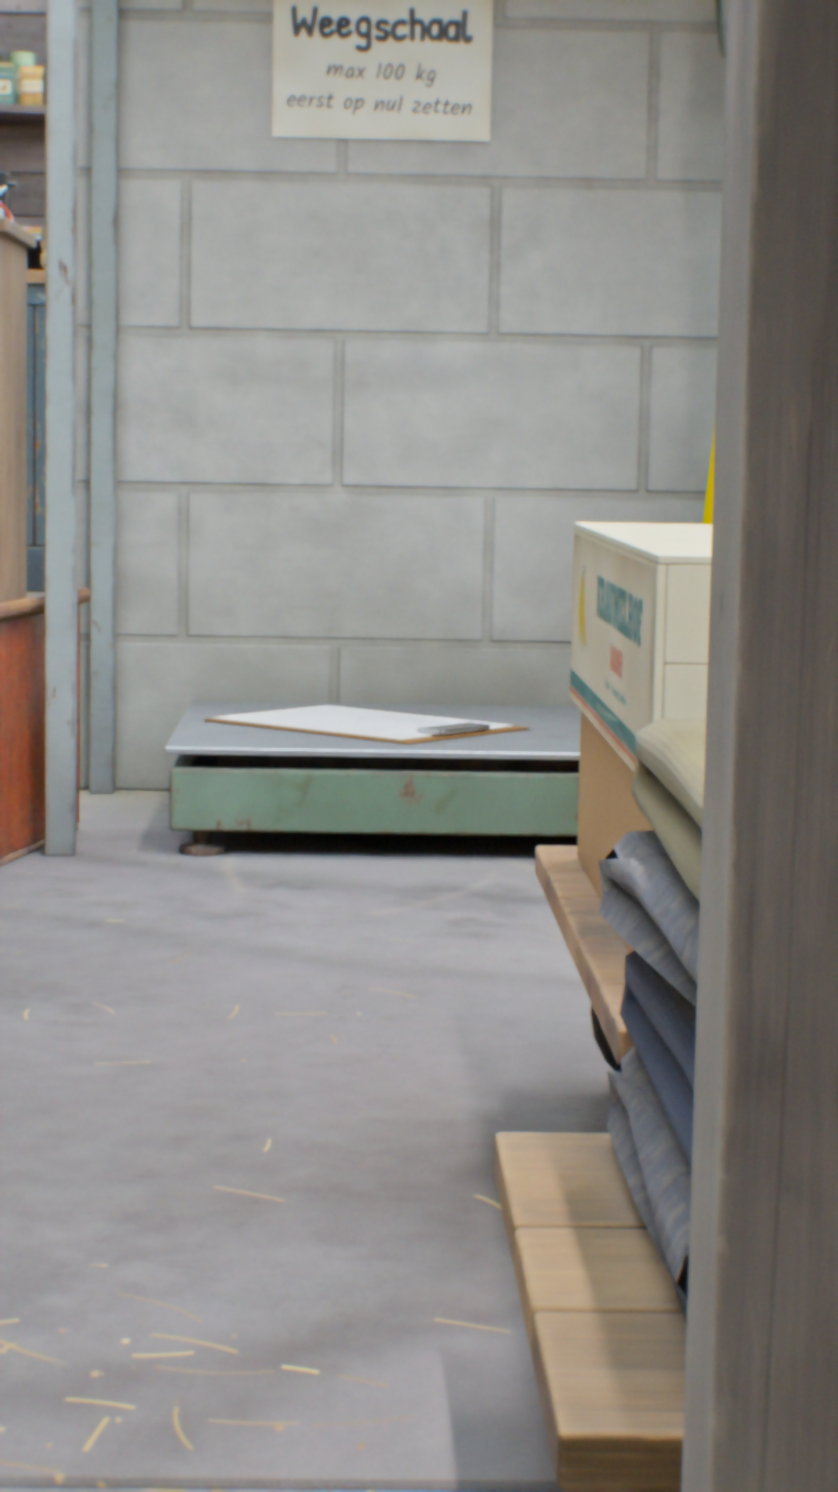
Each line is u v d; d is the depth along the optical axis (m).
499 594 3.447
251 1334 1.385
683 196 3.392
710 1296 0.759
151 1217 1.588
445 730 3.027
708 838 0.778
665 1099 1.110
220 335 3.401
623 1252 1.118
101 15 3.311
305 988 2.251
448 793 2.926
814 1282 0.751
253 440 3.416
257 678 3.452
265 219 3.382
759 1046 0.742
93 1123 1.801
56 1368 1.330
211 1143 1.755
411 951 2.420
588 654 1.732
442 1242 1.549
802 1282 0.751
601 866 1.263
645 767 1.250
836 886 0.737
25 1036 2.054
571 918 1.647
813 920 0.738
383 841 3.071
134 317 3.394
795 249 0.716
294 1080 1.930
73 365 2.860
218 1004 2.182
